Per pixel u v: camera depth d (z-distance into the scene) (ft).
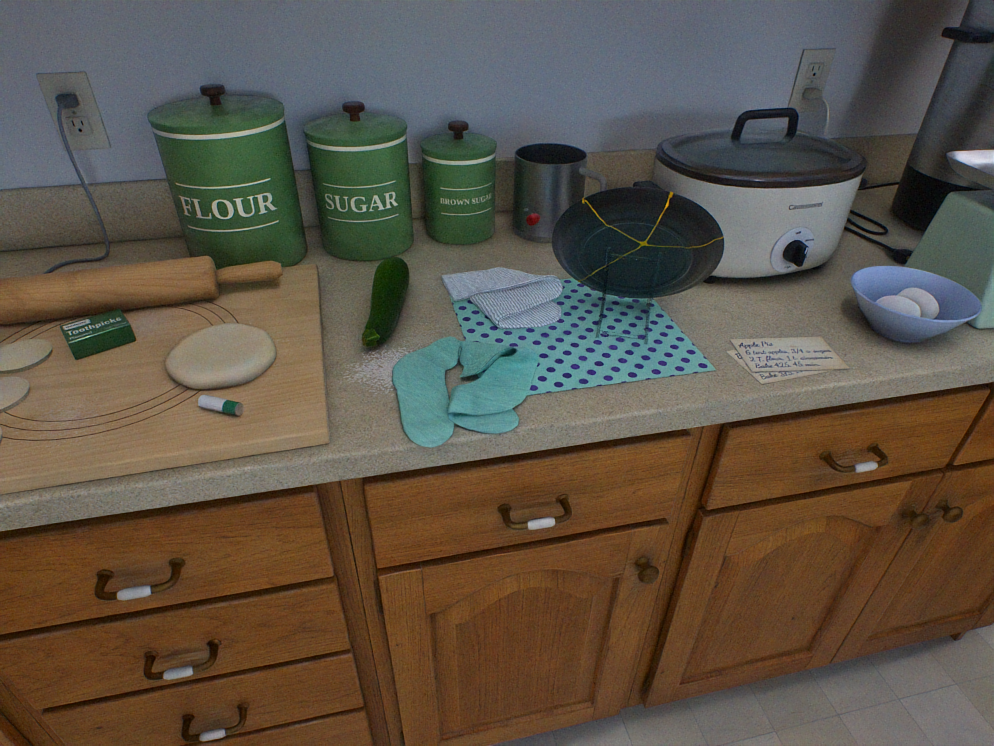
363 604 2.860
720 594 3.404
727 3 3.593
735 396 2.442
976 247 2.811
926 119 3.628
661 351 2.685
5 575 2.194
